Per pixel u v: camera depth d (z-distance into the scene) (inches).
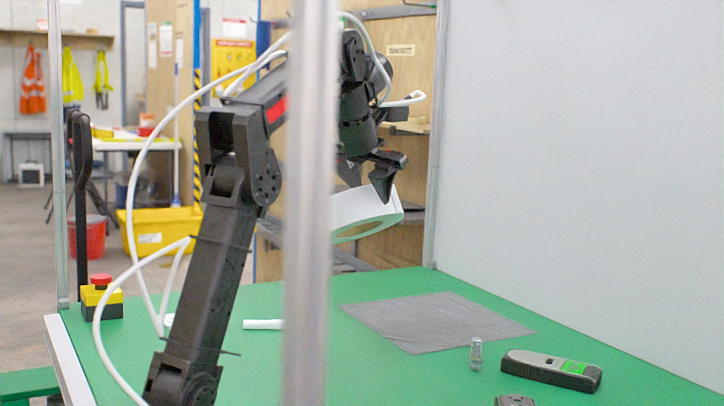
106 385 43.46
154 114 275.76
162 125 36.54
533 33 59.42
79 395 42.26
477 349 47.82
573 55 55.69
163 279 185.30
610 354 52.14
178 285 180.80
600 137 53.74
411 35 101.04
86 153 76.98
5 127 312.30
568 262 57.22
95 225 198.38
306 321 15.62
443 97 70.87
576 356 51.46
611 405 43.83
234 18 351.32
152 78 275.85
